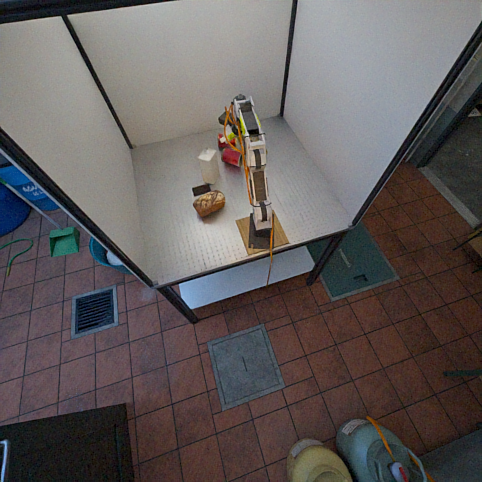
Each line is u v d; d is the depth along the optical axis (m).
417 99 0.762
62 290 2.058
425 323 1.899
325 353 1.800
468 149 2.853
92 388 1.705
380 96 0.890
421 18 0.686
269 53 1.366
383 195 2.528
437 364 1.757
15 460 0.832
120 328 1.902
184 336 1.868
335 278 2.085
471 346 1.813
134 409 1.646
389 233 2.301
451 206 2.450
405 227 2.337
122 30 1.096
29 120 0.558
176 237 1.236
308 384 1.704
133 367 1.767
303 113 1.440
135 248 1.064
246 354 1.802
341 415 1.615
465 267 2.125
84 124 0.893
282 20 1.256
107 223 0.835
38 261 2.194
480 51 1.909
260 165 1.001
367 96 0.948
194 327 1.903
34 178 0.508
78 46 1.080
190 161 1.503
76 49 1.061
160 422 1.607
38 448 0.928
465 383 1.698
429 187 2.575
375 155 0.994
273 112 1.686
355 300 1.992
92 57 1.141
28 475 0.868
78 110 0.875
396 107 0.840
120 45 1.136
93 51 1.124
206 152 1.253
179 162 1.500
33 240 2.302
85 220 0.649
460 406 1.633
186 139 1.604
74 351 1.823
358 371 1.742
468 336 1.848
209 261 1.168
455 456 1.384
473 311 1.939
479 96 2.043
